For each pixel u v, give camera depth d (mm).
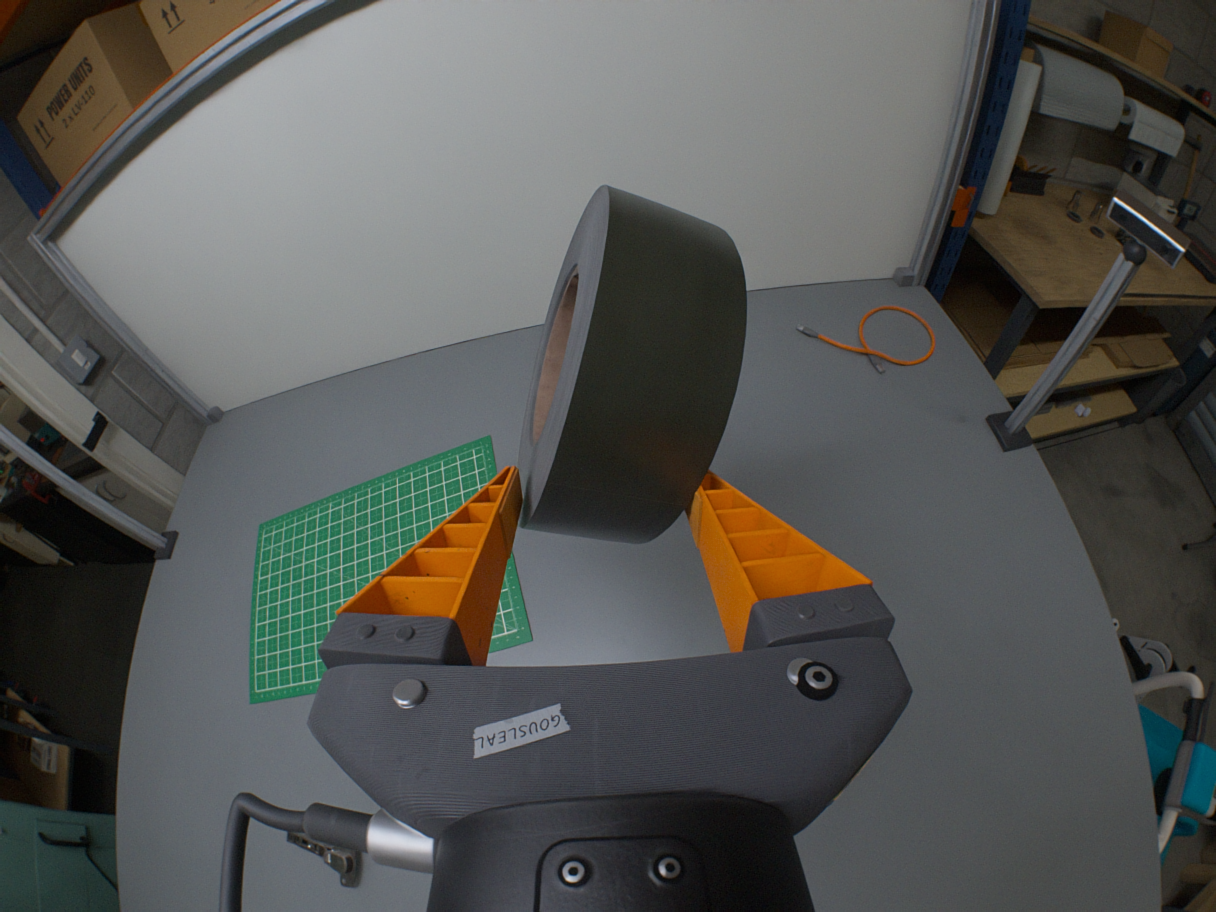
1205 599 779
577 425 128
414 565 118
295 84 353
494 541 133
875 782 319
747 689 65
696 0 347
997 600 386
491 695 65
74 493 414
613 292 122
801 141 499
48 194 358
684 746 56
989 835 250
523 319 735
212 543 601
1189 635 750
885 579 432
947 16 314
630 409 129
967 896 219
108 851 305
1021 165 868
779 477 524
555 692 66
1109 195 920
